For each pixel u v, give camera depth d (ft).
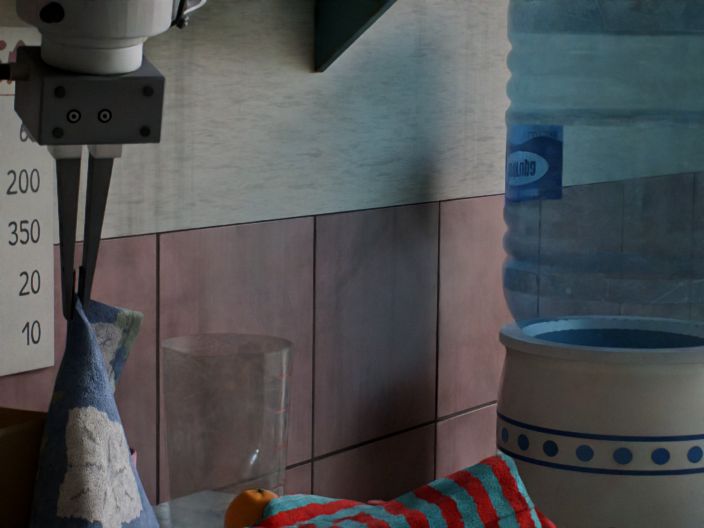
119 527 3.587
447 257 6.683
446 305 6.701
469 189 6.784
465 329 6.838
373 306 6.265
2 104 4.630
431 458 6.686
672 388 6.070
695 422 6.090
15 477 3.576
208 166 5.408
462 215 6.758
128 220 5.110
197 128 5.350
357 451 6.243
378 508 4.354
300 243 5.858
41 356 4.822
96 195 3.522
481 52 6.788
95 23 3.255
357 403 6.221
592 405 6.084
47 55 3.365
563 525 6.163
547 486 6.190
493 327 7.028
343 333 6.113
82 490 3.491
